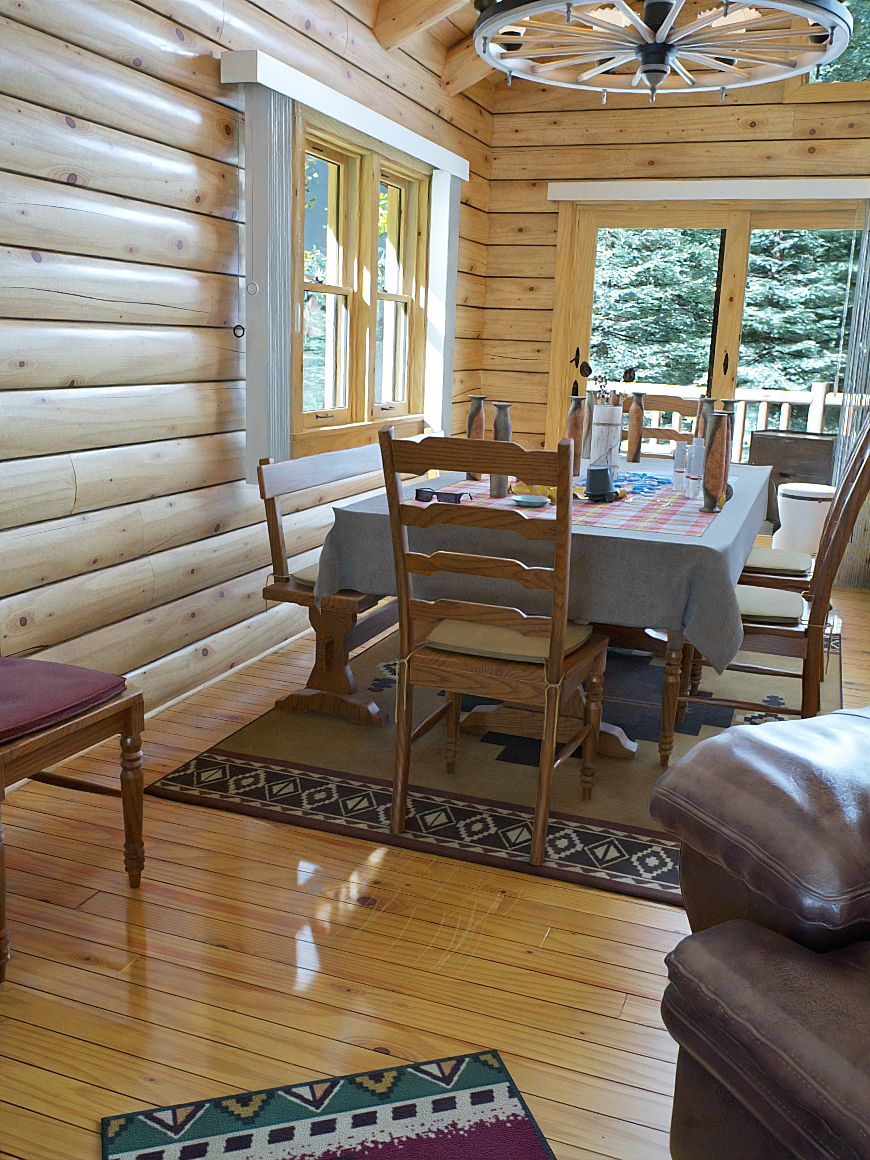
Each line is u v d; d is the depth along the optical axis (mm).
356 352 4760
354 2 4285
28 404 2794
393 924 2320
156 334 3290
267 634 4173
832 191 5394
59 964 2128
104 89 2922
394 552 2567
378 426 4886
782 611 3098
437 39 5162
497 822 2815
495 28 3102
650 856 2660
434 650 2687
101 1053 1872
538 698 2549
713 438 3203
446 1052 1910
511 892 2473
